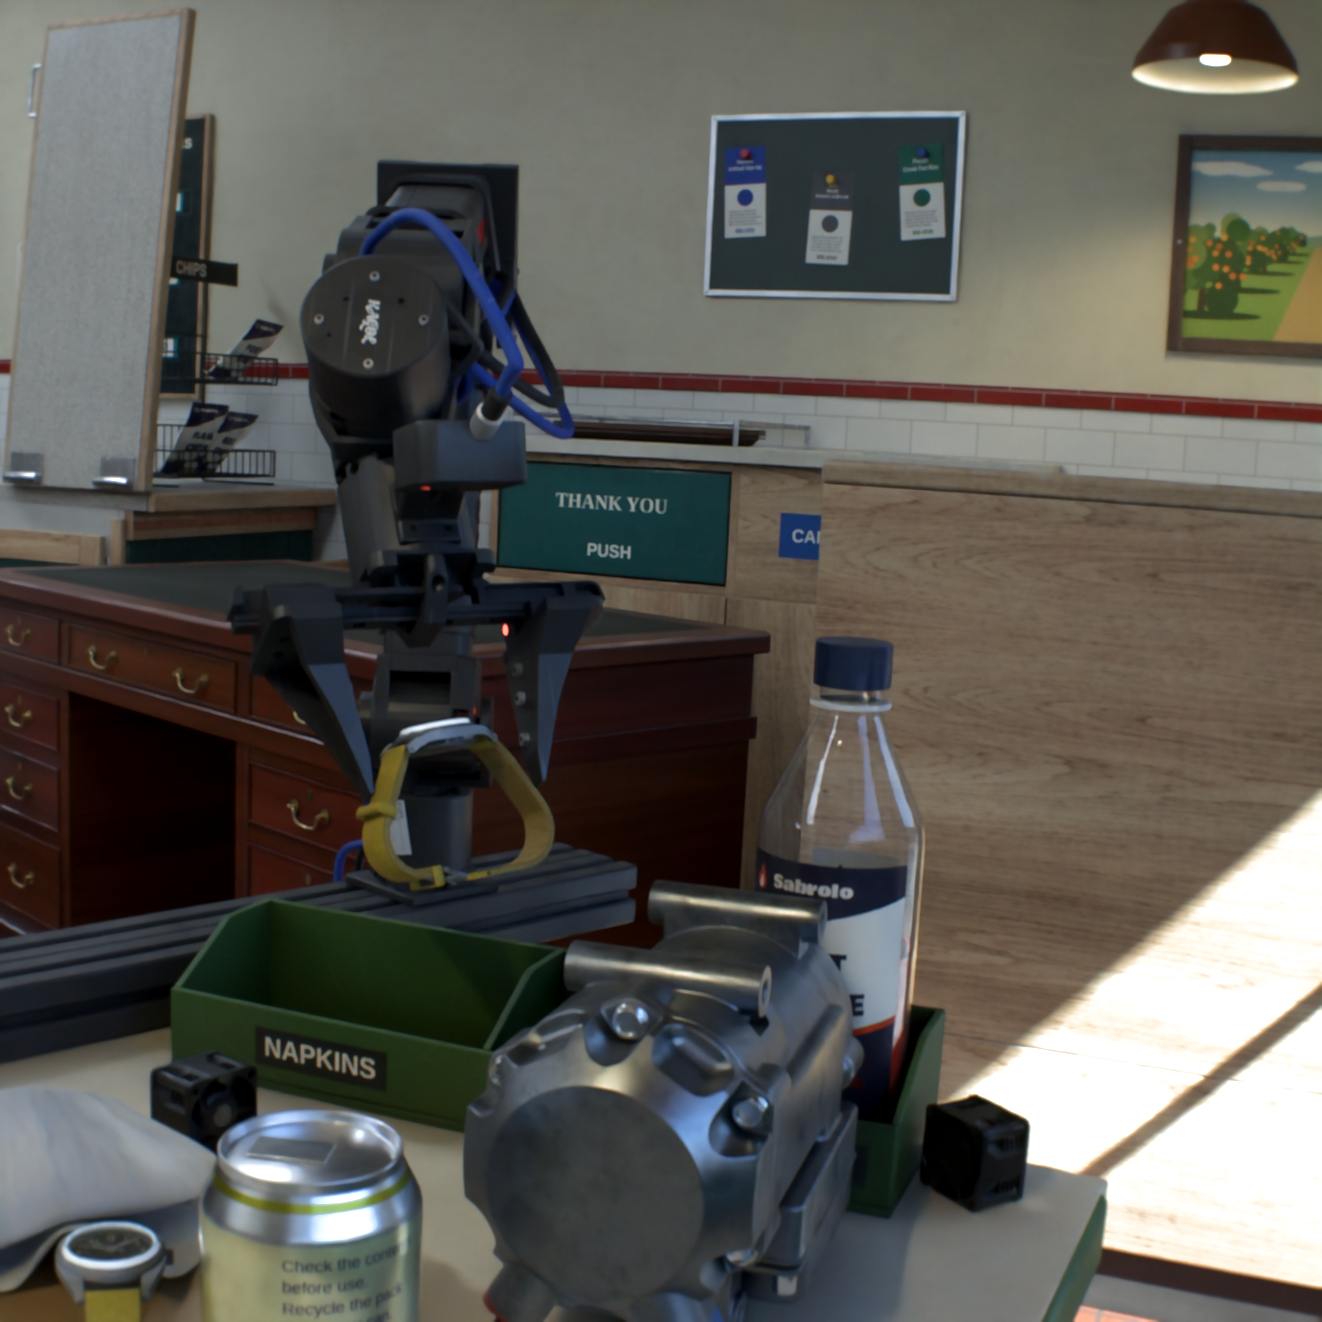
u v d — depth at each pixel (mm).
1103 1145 2091
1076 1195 767
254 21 4457
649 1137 533
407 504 740
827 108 3850
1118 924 2056
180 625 2616
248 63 4478
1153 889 2034
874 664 747
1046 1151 2122
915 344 3829
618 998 572
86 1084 839
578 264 4146
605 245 4112
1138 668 2015
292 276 4488
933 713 2124
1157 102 3550
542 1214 547
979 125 3713
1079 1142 2103
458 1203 735
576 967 605
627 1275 541
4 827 3170
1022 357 3734
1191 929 2020
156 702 2708
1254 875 1983
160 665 2707
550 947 882
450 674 1059
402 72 4289
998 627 2079
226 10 4491
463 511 771
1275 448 3533
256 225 4519
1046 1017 2105
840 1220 689
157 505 3832
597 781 2558
